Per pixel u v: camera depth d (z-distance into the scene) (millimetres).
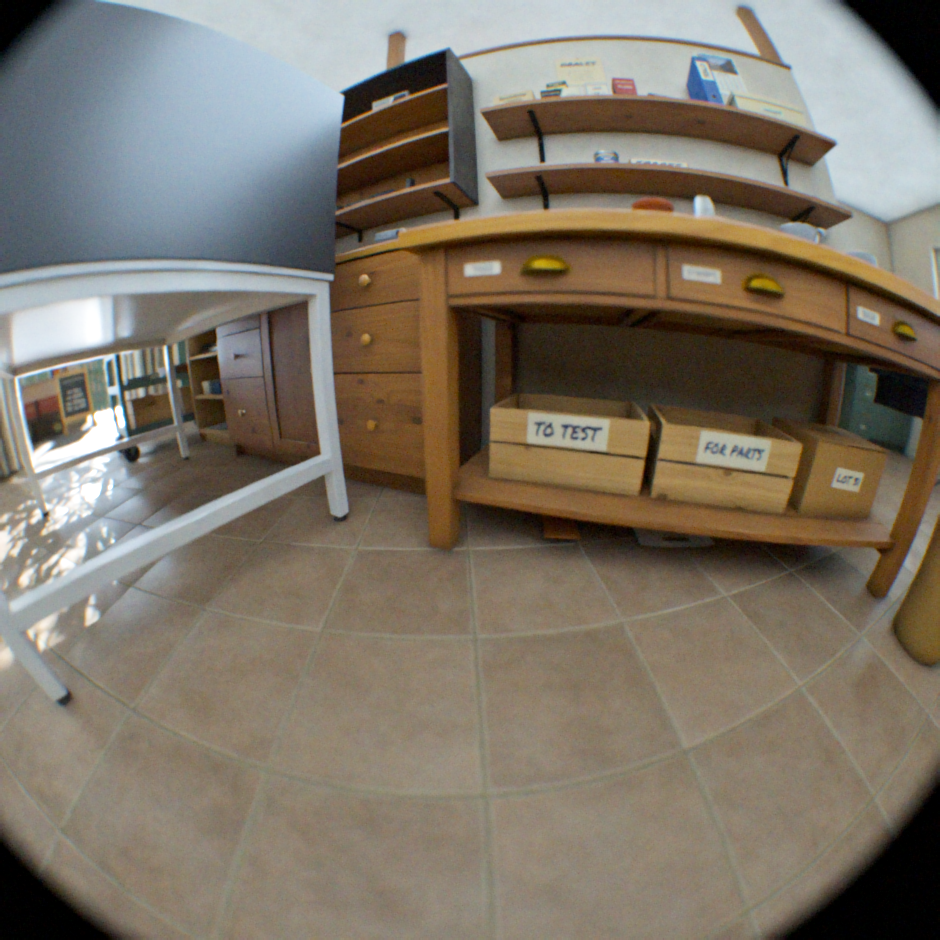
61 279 236
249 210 522
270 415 1354
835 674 235
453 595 684
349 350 1066
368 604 653
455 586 713
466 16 772
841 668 235
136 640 427
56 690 196
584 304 565
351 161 1049
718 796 173
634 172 725
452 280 643
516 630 577
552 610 620
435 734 372
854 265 229
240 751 292
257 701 389
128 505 996
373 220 1260
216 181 426
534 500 750
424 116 993
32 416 2260
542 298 584
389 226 1323
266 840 170
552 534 841
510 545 864
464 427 1241
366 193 1300
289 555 810
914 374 245
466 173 994
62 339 565
